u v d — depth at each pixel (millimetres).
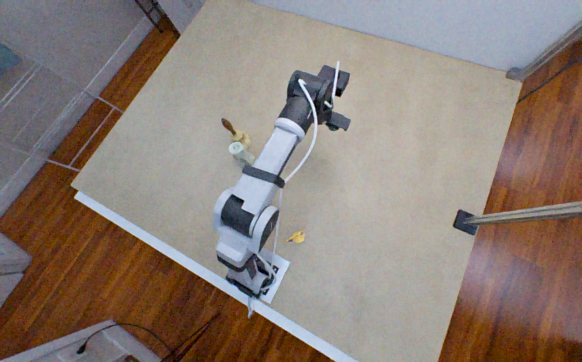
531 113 1647
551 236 1415
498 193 1519
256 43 933
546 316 1305
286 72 876
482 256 1425
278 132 358
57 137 1995
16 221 1857
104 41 2017
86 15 1838
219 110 860
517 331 1300
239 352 1421
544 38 645
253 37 944
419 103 779
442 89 784
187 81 916
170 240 738
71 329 1570
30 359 1093
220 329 1470
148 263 1642
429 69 812
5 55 1419
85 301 1614
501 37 691
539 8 593
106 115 2066
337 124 510
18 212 1879
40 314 1622
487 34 701
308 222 707
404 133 754
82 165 1941
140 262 1650
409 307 614
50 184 1922
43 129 1898
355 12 830
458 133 735
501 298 1353
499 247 1429
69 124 2033
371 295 632
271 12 972
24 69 1661
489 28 684
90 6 1837
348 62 858
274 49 914
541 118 1629
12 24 1527
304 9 916
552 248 1397
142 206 783
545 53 657
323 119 483
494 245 1435
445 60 815
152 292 1581
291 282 663
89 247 1725
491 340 1302
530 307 1325
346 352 601
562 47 624
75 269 1688
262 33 945
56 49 1766
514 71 745
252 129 821
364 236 677
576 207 364
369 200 705
